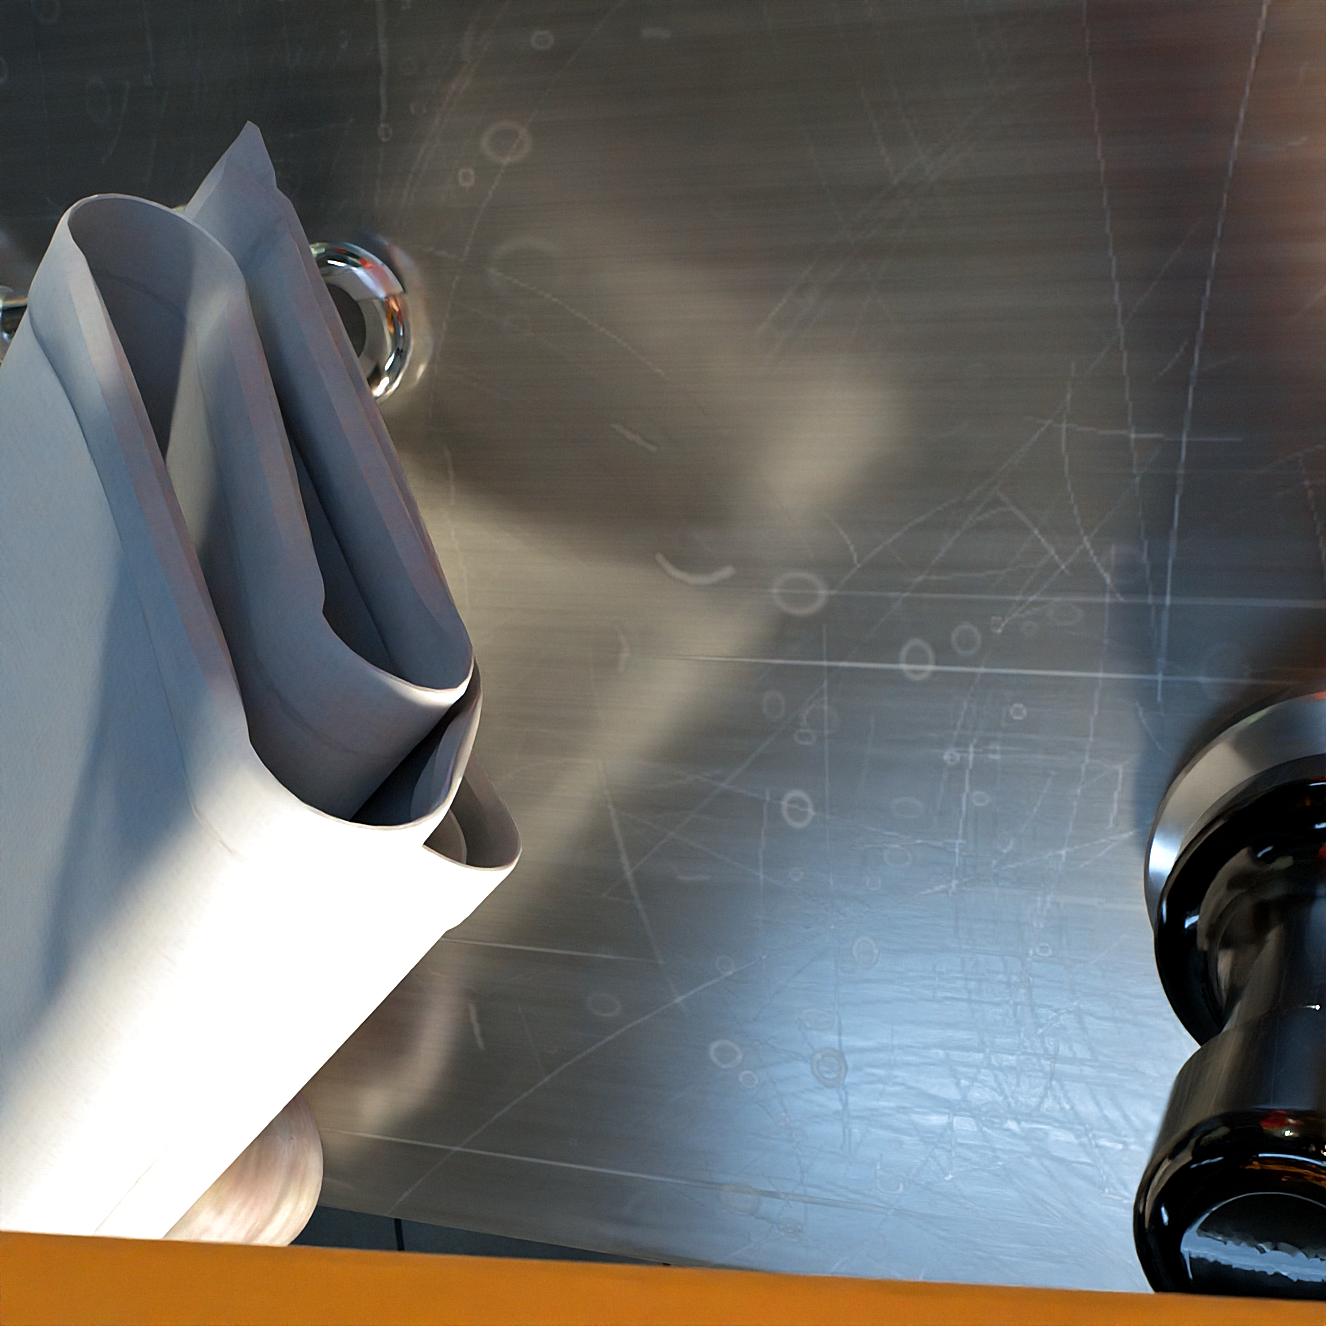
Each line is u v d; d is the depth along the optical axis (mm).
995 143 289
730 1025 367
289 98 327
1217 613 303
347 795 257
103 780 261
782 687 336
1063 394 299
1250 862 285
